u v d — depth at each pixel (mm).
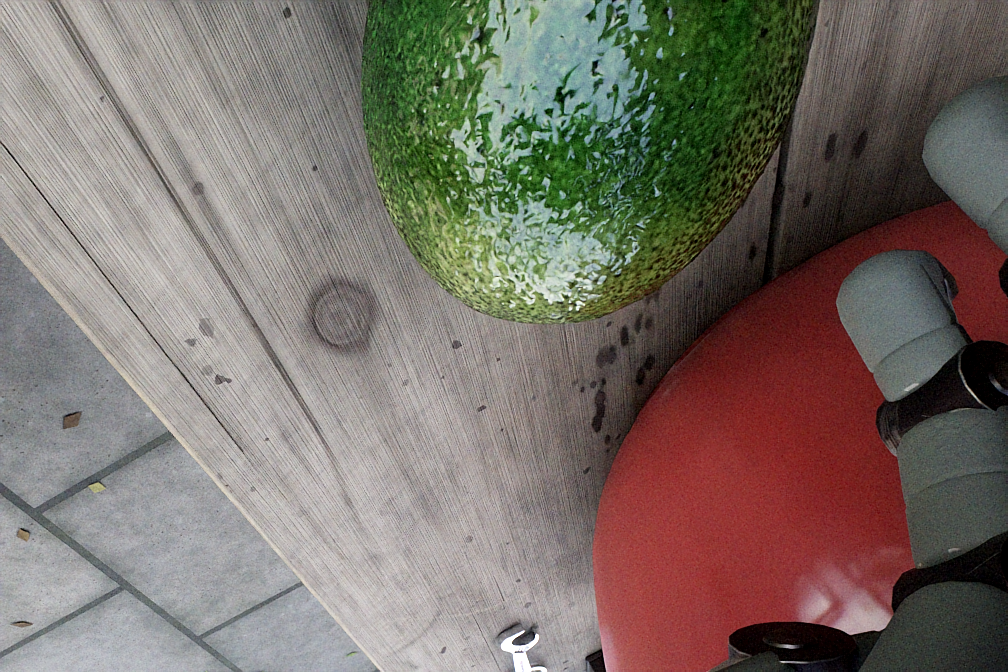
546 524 309
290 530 257
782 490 169
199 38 140
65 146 147
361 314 200
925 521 96
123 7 133
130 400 1231
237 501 239
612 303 131
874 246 194
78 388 1181
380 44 118
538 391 246
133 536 1471
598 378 251
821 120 202
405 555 292
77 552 1454
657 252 119
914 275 106
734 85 102
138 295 175
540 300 129
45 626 1586
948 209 193
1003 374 98
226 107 151
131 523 1443
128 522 1438
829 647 102
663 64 99
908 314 105
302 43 147
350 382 217
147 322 181
